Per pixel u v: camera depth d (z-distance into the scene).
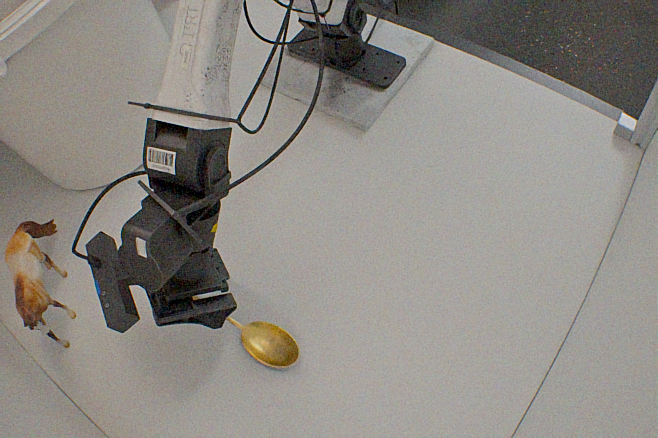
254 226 0.772
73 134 0.711
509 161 0.762
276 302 0.716
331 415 0.638
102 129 0.735
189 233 0.533
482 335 0.656
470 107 0.814
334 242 0.743
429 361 0.652
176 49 0.477
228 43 0.495
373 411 0.634
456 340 0.658
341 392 0.650
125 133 0.773
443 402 0.626
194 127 0.485
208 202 0.504
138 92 0.749
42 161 0.756
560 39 2.028
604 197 0.714
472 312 0.671
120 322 0.536
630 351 0.285
